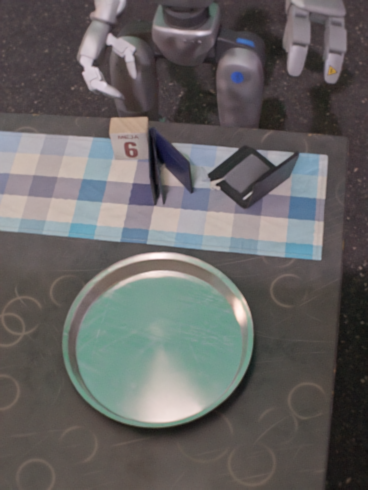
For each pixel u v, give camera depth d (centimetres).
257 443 128.5
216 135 159.5
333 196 150.8
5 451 130.1
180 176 152.4
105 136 161.1
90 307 142.1
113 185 155.0
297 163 154.9
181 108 260.2
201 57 175.4
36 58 276.0
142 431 130.7
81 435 130.9
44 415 133.0
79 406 133.5
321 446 127.5
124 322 140.3
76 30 281.5
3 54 278.3
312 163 154.7
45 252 148.7
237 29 276.6
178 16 168.4
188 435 129.9
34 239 150.2
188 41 171.7
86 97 265.2
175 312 140.7
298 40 119.5
